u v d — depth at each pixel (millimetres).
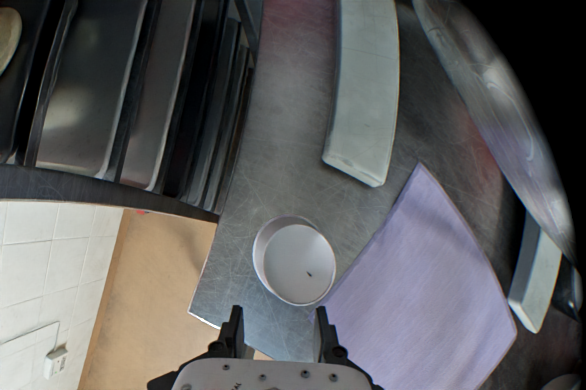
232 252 246
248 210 223
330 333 118
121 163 271
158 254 1170
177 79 274
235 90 480
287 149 176
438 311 107
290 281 155
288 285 157
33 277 904
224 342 157
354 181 144
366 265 159
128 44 206
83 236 1006
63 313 1141
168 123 311
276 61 140
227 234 244
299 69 130
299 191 184
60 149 310
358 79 79
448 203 75
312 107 141
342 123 110
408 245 120
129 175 393
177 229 1083
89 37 225
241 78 443
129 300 1327
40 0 125
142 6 160
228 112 520
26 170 161
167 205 348
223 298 266
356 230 158
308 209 184
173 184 469
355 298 174
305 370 96
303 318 216
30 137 174
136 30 179
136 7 175
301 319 217
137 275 1263
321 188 169
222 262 256
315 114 143
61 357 1207
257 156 198
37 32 124
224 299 265
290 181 186
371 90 76
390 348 153
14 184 161
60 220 871
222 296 266
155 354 1321
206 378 122
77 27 226
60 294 1066
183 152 434
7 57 161
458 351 92
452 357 98
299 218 186
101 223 1053
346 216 161
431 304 113
